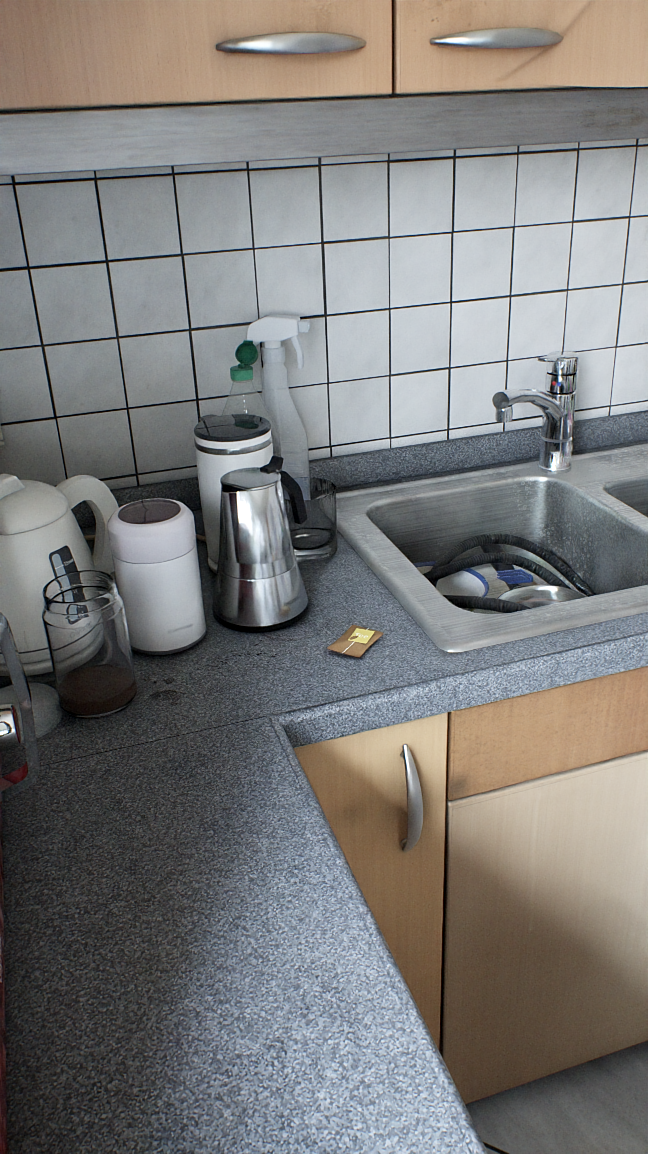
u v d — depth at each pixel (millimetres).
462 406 1499
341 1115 551
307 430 1432
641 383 1590
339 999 623
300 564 1223
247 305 1322
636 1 992
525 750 1063
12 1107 564
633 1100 1433
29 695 714
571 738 1079
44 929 688
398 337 1414
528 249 1419
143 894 715
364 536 1287
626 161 1409
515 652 1007
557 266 1447
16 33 835
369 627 1068
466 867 1117
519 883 1160
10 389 1269
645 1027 1395
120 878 731
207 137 925
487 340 1463
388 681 966
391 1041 594
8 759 873
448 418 1502
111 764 860
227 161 940
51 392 1289
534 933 1213
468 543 1425
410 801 999
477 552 1491
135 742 889
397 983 633
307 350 1378
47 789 832
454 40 938
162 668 1006
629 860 1210
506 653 1006
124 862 746
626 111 1049
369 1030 601
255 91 917
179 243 1258
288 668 996
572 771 1108
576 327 1503
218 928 682
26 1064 590
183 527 976
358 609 1107
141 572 976
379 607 1110
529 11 966
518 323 1468
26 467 1321
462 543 1424
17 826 789
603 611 1067
